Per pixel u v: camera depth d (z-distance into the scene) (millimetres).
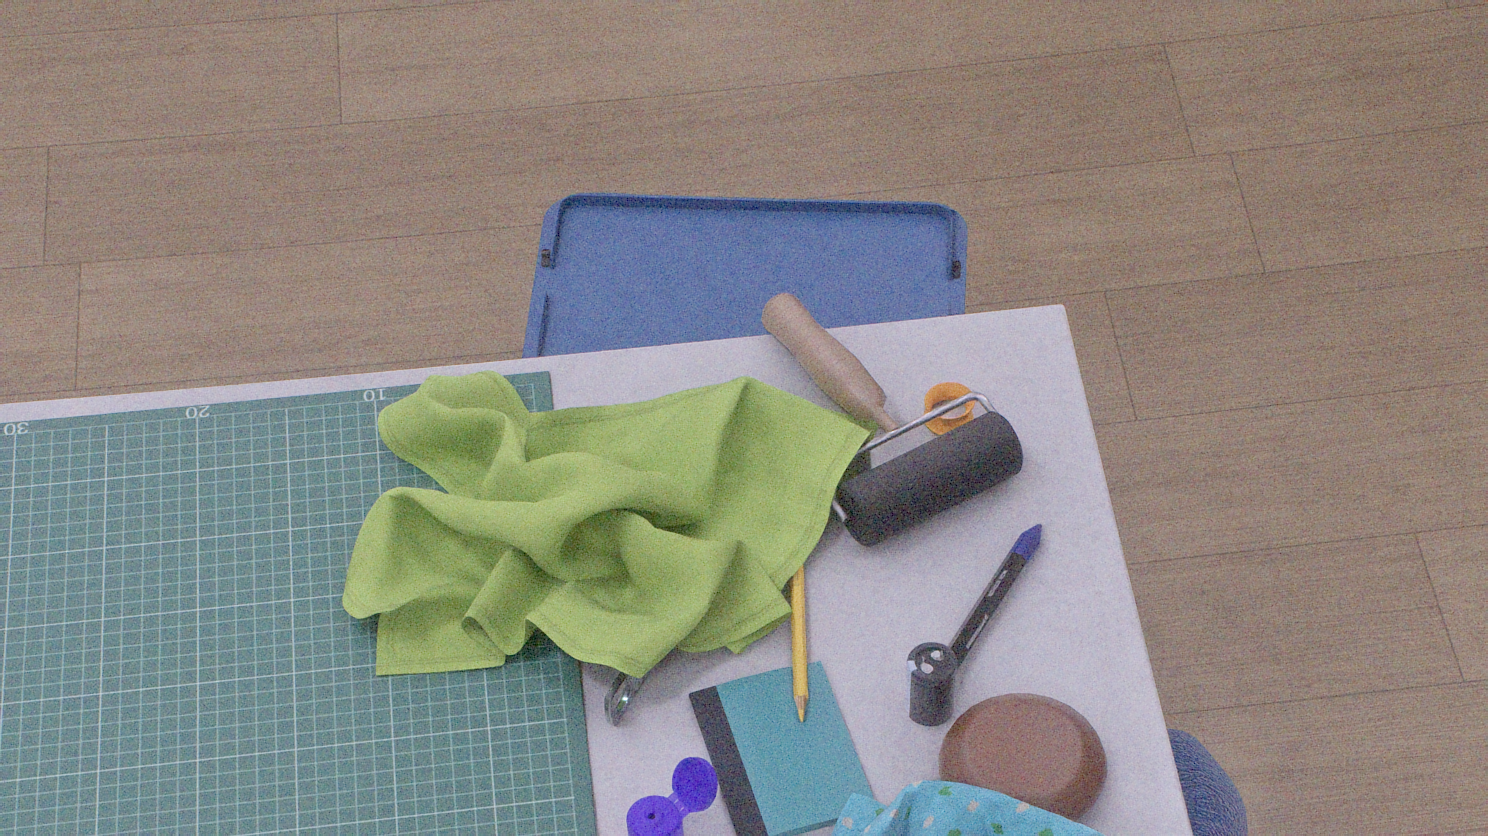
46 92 2887
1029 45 2893
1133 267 2695
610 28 2930
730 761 1252
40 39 2936
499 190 2788
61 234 2762
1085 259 2704
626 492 1271
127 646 1305
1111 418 2577
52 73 2905
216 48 2924
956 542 1334
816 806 1235
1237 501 2510
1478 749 2335
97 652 1304
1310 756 2336
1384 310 2648
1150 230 2725
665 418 1384
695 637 1295
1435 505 2499
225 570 1332
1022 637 1297
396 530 1312
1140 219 2734
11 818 1247
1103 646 1292
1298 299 2661
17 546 1344
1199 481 2526
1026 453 1367
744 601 1295
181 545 1342
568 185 2789
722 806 1243
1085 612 1305
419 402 1339
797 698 1265
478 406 1369
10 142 2843
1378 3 2910
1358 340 2625
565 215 2310
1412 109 2812
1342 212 2729
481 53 2912
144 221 2771
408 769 1257
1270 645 2409
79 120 2861
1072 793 1214
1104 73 2863
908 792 1194
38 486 1367
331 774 1257
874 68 2881
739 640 1292
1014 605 1309
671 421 1381
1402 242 2701
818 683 1279
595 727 1272
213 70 2904
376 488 1362
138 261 2738
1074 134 2811
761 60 2894
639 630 1258
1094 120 2822
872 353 1412
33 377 2646
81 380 2642
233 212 2777
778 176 2789
